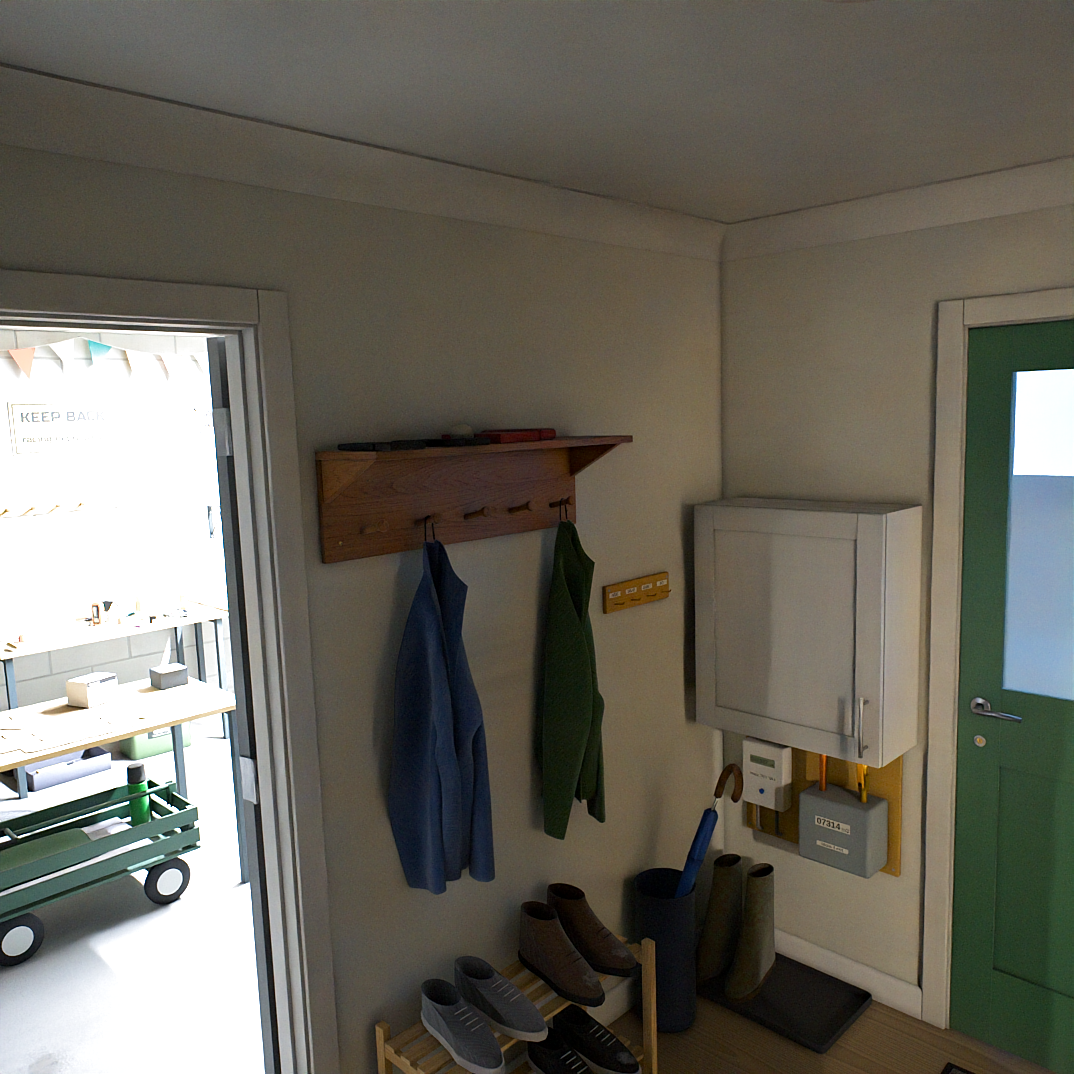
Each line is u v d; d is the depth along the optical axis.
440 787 2.111
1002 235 2.359
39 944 3.244
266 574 1.897
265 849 2.047
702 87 1.613
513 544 2.374
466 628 2.278
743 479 2.981
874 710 2.491
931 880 2.680
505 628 2.374
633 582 2.716
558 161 2.054
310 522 1.942
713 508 2.779
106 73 1.455
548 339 2.414
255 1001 2.954
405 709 2.120
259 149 1.773
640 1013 2.783
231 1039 2.775
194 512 5.832
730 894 3.009
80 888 3.318
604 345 2.574
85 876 3.322
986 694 2.522
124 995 3.009
